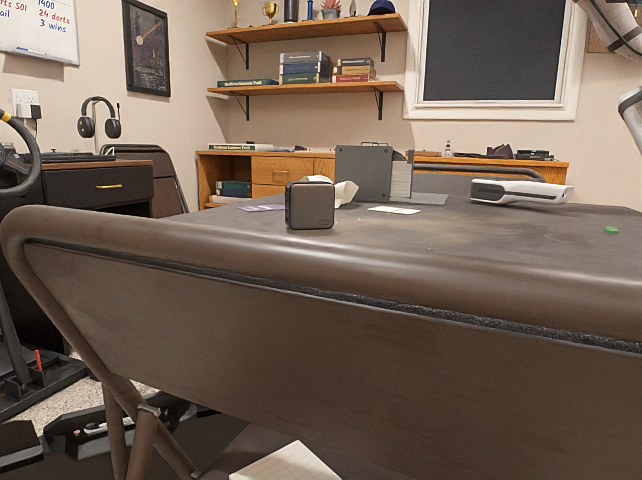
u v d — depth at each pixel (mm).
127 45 2120
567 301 132
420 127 2574
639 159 2178
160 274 233
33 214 249
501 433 199
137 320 285
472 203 959
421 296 153
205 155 2795
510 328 168
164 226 207
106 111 2077
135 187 1805
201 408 656
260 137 3001
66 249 266
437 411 209
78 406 1293
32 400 1273
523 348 159
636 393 150
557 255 484
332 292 201
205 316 242
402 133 2622
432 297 152
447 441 223
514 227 661
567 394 165
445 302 151
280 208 788
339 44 2652
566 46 2211
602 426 168
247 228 600
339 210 796
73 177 1517
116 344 331
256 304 213
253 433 539
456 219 725
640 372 143
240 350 251
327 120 2788
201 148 2823
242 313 224
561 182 2003
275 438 531
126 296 269
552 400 170
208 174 2848
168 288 239
